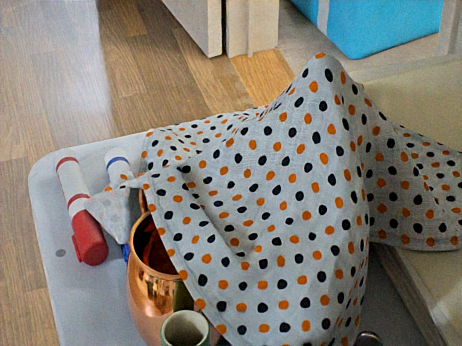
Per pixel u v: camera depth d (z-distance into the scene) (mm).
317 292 676
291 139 730
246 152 746
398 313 779
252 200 729
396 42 2484
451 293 744
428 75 971
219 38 2426
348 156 714
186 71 2415
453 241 776
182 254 688
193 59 2457
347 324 744
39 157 2153
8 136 2211
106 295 793
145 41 2521
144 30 2562
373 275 811
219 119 960
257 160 741
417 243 775
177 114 2277
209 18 2379
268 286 682
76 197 850
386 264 806
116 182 859
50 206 877
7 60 2450
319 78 728
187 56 2467
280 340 672
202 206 729
